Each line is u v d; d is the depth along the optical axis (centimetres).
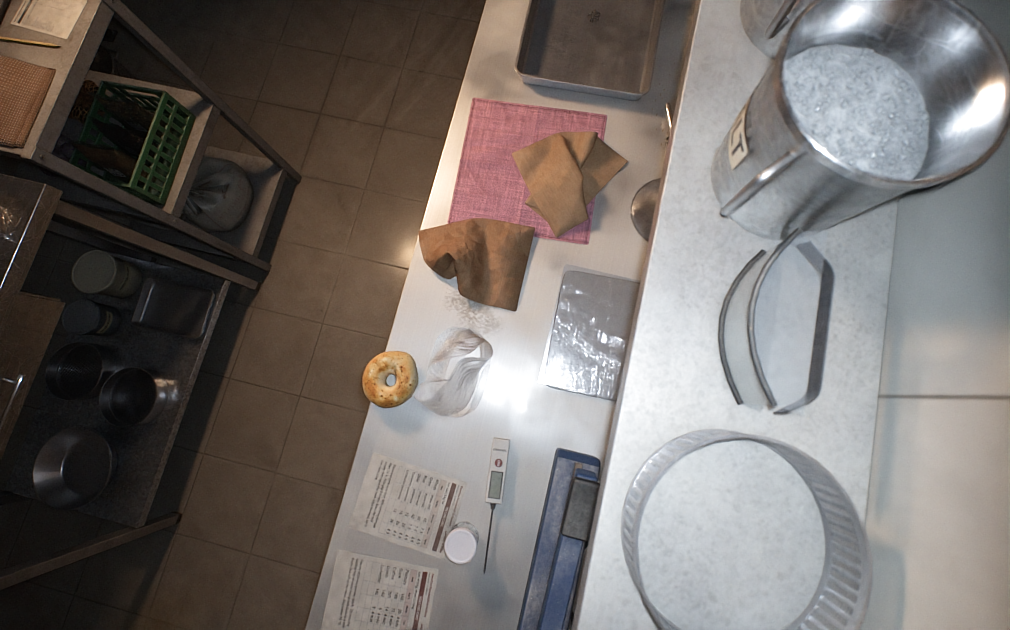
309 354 176.6
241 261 173.9
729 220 45.9
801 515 40.8
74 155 122.4
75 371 156.5
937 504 34.4
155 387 155.9
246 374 176.0
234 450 171.0
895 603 36.0
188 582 163.3
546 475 82.1
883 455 40.4
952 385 35.4
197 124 136.2
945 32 33.8
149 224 173.5
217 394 175.0
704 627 39.5
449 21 201.0
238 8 205.5
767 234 44.4
